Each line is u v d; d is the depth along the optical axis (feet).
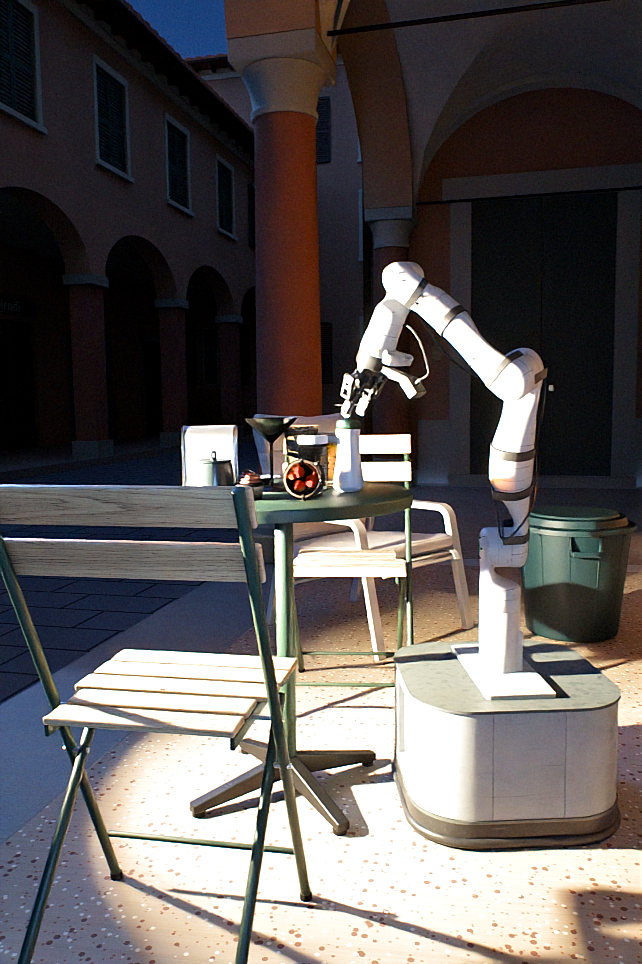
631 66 23.362
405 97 24.414
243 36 13.934
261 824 4.084
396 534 10.531
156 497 3.535
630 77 24.064
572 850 5.335
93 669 9.078
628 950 4.366
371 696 8.146
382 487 6.184
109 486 3.573
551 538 9.688
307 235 14.506
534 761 5.314
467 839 5.338
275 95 14.115
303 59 13.970
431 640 10.003
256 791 6.197
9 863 5.270
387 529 18.556
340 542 10.132
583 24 21.845
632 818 5.729
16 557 3.867
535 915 4.671
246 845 4.797
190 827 5.686
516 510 5.633
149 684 4.418
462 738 5.292
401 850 5.361
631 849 5.337
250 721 4.060
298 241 14.410
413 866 5.176
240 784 5.958
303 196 14.396
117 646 9.922
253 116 14.459
